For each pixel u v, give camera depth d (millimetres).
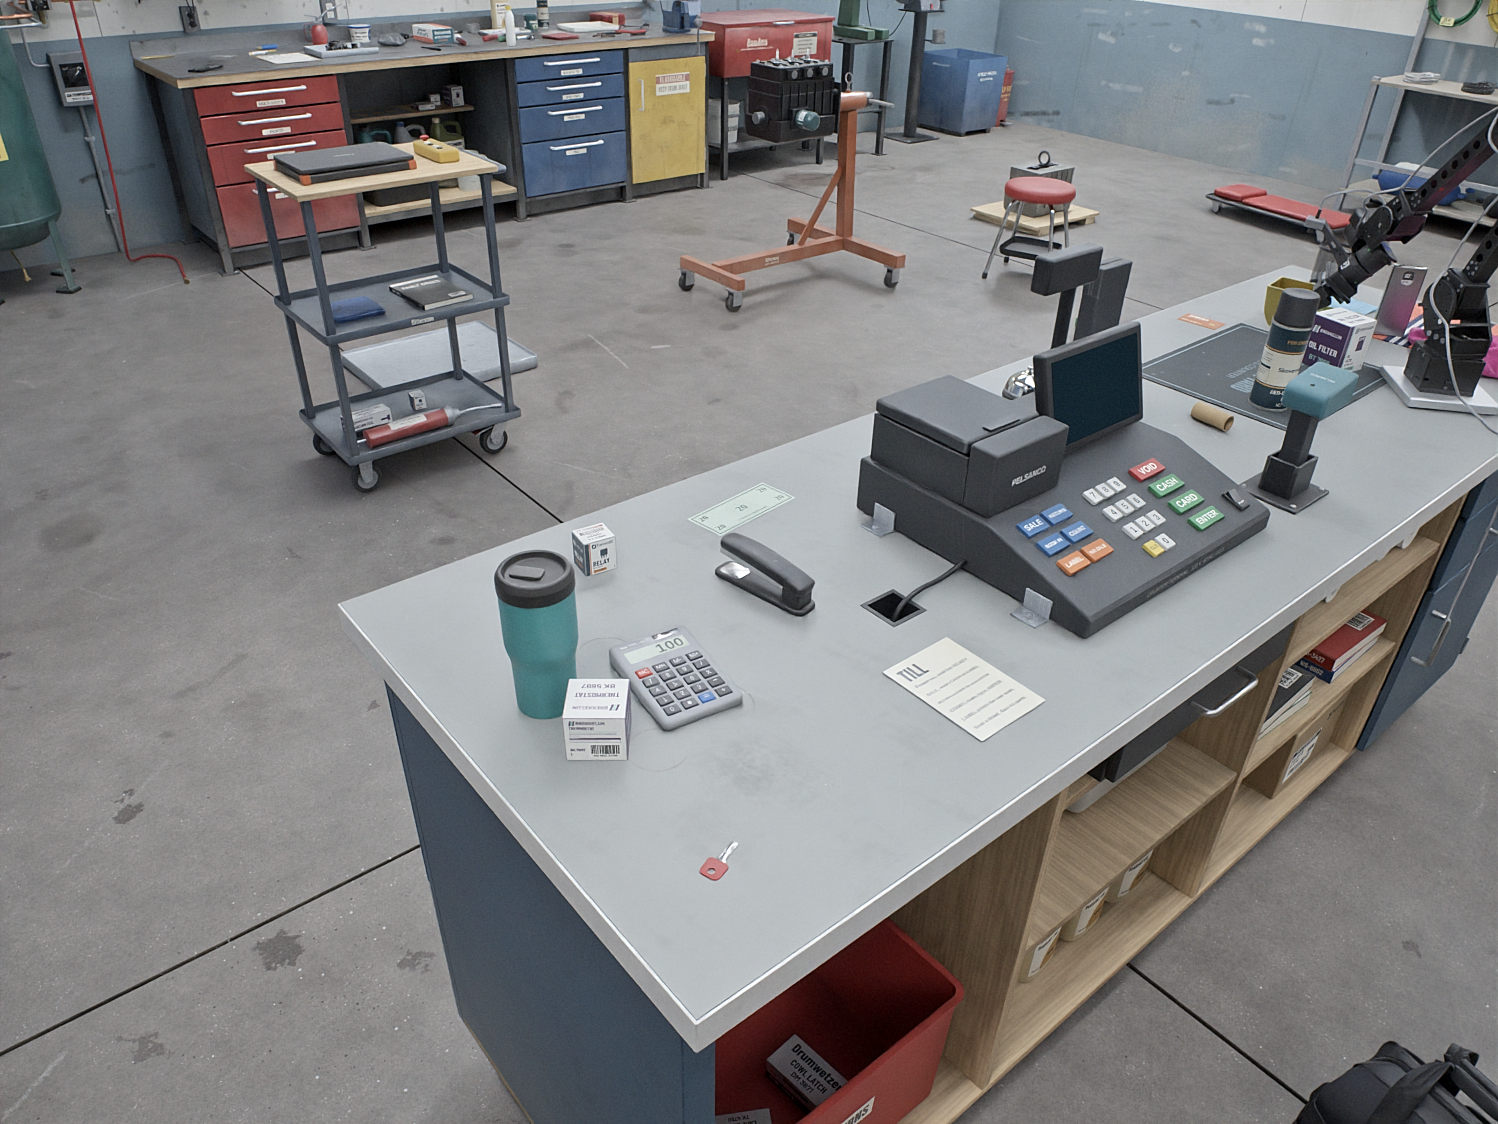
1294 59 7089
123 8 4996
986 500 1364
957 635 1308
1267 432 1815
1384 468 1715
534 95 5725
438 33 5589
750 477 1631
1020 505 1410
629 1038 1084
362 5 5665
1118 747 1202
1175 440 1591
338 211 5340
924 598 1372
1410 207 1983
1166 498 1486
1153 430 1613
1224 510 1497
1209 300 2383
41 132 5004
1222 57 7450
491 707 1175
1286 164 7367
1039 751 1138
